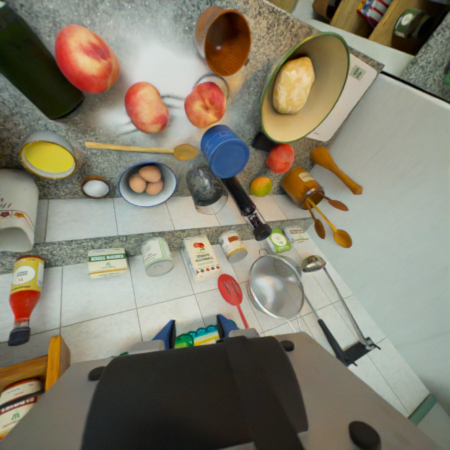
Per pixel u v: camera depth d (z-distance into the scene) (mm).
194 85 488
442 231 579
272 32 469
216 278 649
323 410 57
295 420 52
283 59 432
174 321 161
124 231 568
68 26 320
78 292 503
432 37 667
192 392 53
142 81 445
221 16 402
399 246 664
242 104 567
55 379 324
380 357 648
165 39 410
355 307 749
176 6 383
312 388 65
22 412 316
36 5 329
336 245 845
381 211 698
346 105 682
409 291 652
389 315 704
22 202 433
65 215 543
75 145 488
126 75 428
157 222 624
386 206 685
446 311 587
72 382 76
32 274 444
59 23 349
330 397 61
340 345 631
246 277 686
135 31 387
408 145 626
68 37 314
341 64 504
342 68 510
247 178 790
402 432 50
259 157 733
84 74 332
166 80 460
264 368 58
